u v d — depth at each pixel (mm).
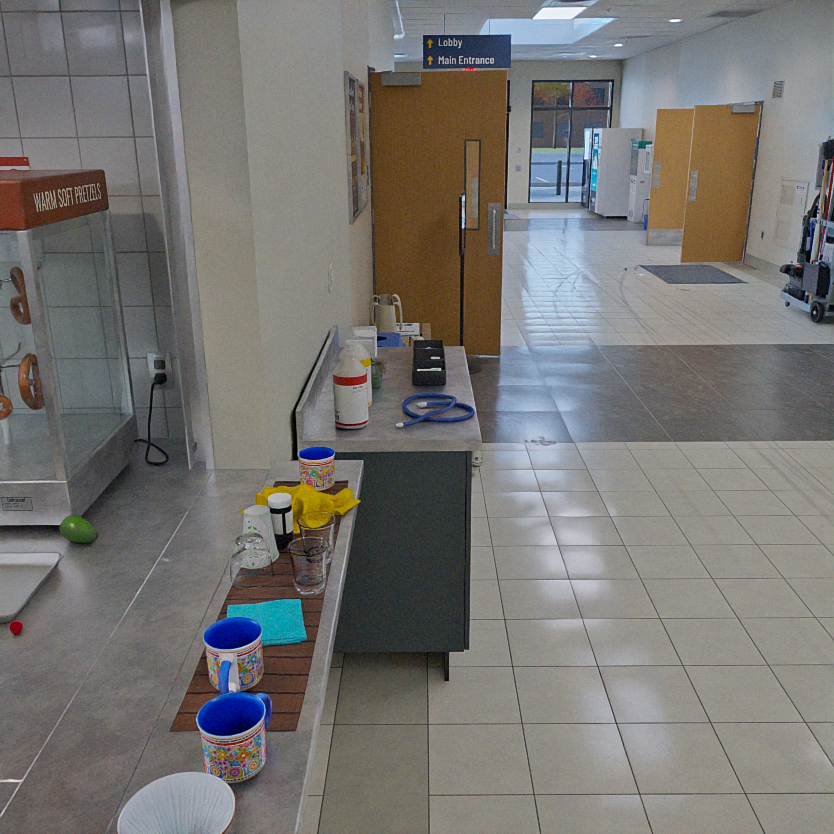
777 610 3321
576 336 7741
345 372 2649
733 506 4237
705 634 3168
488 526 4046
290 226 2642
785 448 5000
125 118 2214
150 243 2321
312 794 2419
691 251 11826
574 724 2694
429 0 10054
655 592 3457
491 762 2535
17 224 1683
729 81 12422
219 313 2131
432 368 3245
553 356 7066
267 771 1194
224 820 995
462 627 2839
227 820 985
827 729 2663
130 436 2275
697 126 11273
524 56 17881
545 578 3572
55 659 1452
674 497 4346
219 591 1663
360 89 5535
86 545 1853
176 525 1944
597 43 15301
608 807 2364
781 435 5209
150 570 1745
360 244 5588
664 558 3730
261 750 1176
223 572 1735
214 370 2181
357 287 5309
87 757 1223
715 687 2867
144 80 2183
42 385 1794
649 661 3010
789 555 3747
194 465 2293
